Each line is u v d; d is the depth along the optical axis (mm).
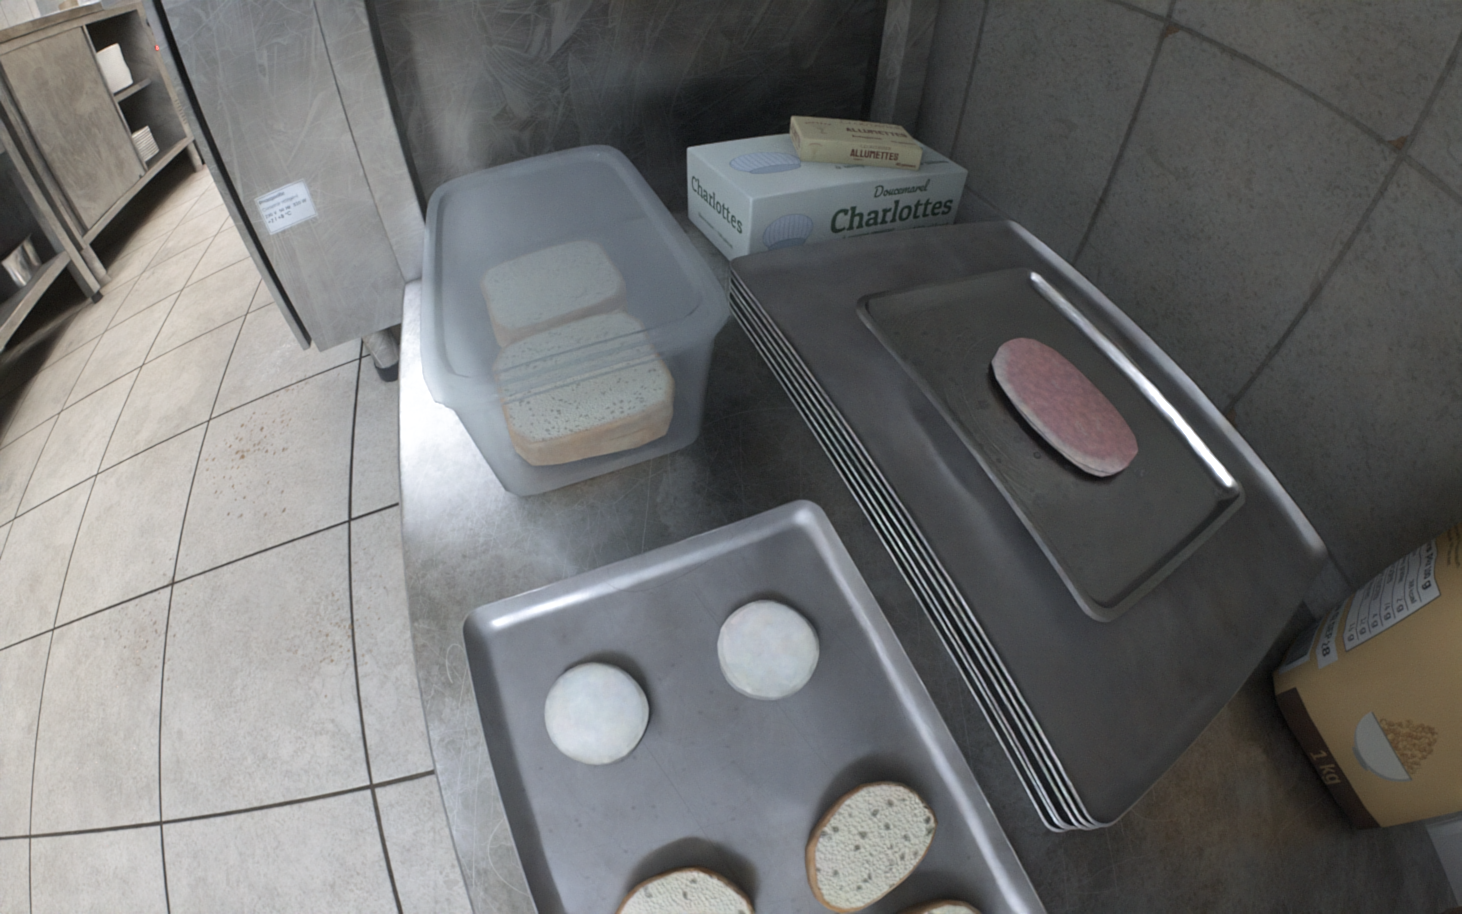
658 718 237
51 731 315
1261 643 208
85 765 308
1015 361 326
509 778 213
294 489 564
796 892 190
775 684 237
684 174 596
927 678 251
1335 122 172
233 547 508
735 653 245
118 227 1287
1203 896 162
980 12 405
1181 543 245
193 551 498
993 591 240
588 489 315
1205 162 278
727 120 559
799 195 399
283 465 585
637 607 271
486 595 272
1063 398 308
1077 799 171
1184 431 296
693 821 209
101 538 490
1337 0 129
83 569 456
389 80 326
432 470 320
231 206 379
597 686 232
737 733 234
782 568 286
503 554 287
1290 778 190
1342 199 189
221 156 339
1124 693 205
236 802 339
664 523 303
